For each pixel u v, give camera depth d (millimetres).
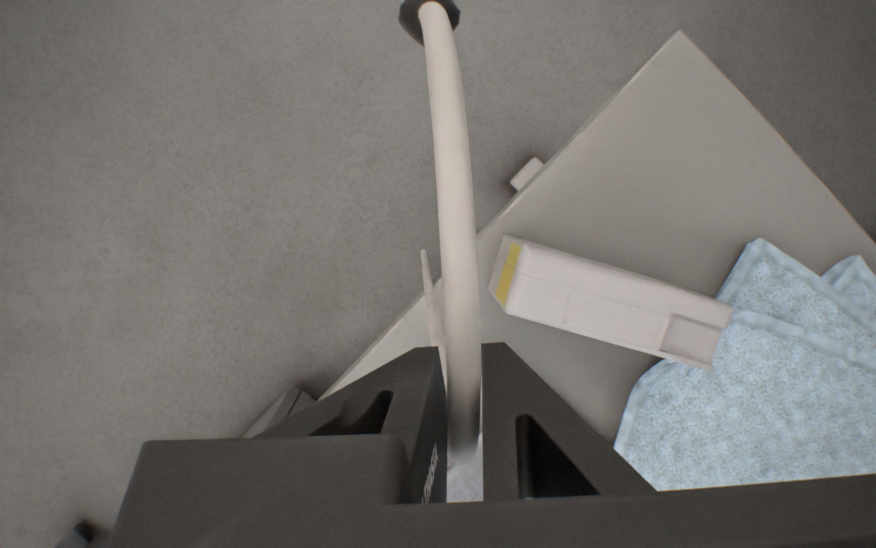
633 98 504
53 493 1264
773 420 500
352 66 1212
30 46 1181
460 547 71
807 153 1264
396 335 513
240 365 1256
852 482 70
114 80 1195
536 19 1218
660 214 513
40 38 1180
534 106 1233
